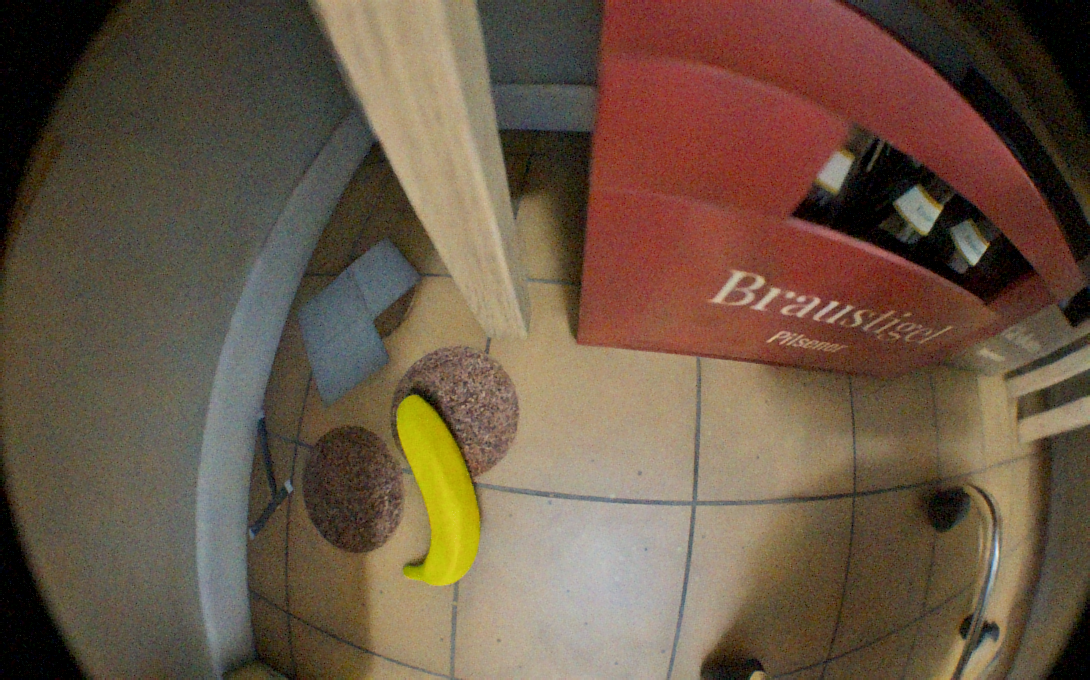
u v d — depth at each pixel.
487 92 0.107
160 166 0.110
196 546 0.170
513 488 0.270
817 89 0.062
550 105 0.366
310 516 0.250
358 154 0.387
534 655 0.223
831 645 0.206
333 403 0.290
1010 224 0.055
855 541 0.242
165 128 0.097
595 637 0.229
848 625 0.211
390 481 0.264
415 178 0.123
